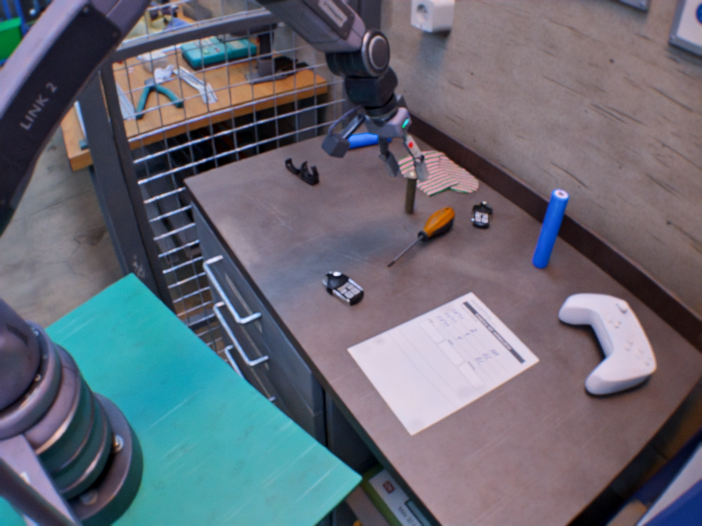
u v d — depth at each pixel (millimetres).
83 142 1114
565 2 689
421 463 544
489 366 644
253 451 614
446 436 570
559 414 586
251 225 857
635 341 620
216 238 889
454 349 666
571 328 692
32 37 310
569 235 823
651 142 664
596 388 589
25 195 2573
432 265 788
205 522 537
